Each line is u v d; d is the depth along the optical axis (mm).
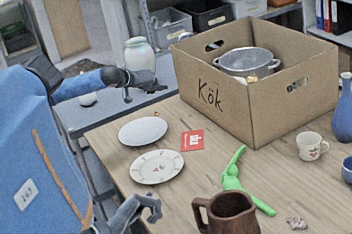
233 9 3512
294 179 1313
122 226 924
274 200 1253
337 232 1113
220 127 1610
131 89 2095
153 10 3582
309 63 1427
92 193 1991
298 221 1159
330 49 1456
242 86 1352
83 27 4986
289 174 1336
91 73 1408
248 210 980
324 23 3265
